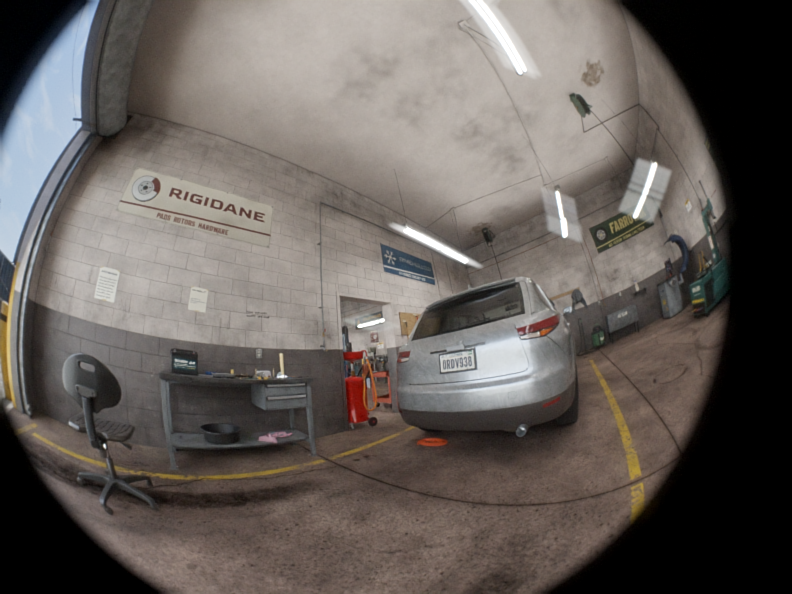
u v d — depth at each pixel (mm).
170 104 2189
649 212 2577
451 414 1479
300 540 596
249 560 351
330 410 2805
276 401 1935
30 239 587
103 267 1533
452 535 532
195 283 2285
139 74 1464
